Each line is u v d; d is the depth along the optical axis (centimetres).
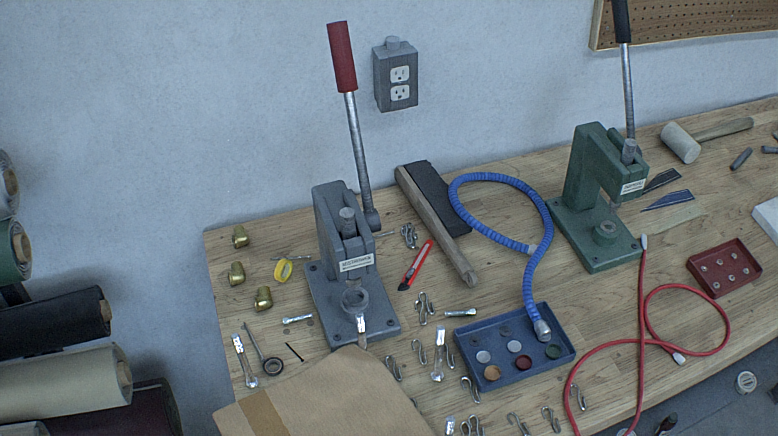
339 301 108.4
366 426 93.2
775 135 142.3
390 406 95.3
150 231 121.9
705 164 135.3
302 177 125.8
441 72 119.8
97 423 127.2
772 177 131.8
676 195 127.7
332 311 106.9
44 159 102.6
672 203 126.0
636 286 111.2
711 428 178.5
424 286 113.1
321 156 123.9
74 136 102.2
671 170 133.5
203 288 137.0
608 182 106.0
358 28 108.0
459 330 104.3
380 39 110.9
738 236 118.8
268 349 104.1
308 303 111.0
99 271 123.9
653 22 124.4
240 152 117.1
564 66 128.3
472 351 102.7
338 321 105.4
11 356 110.3
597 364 99.8
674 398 170.8
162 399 133.5
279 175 123.6
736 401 184.4
